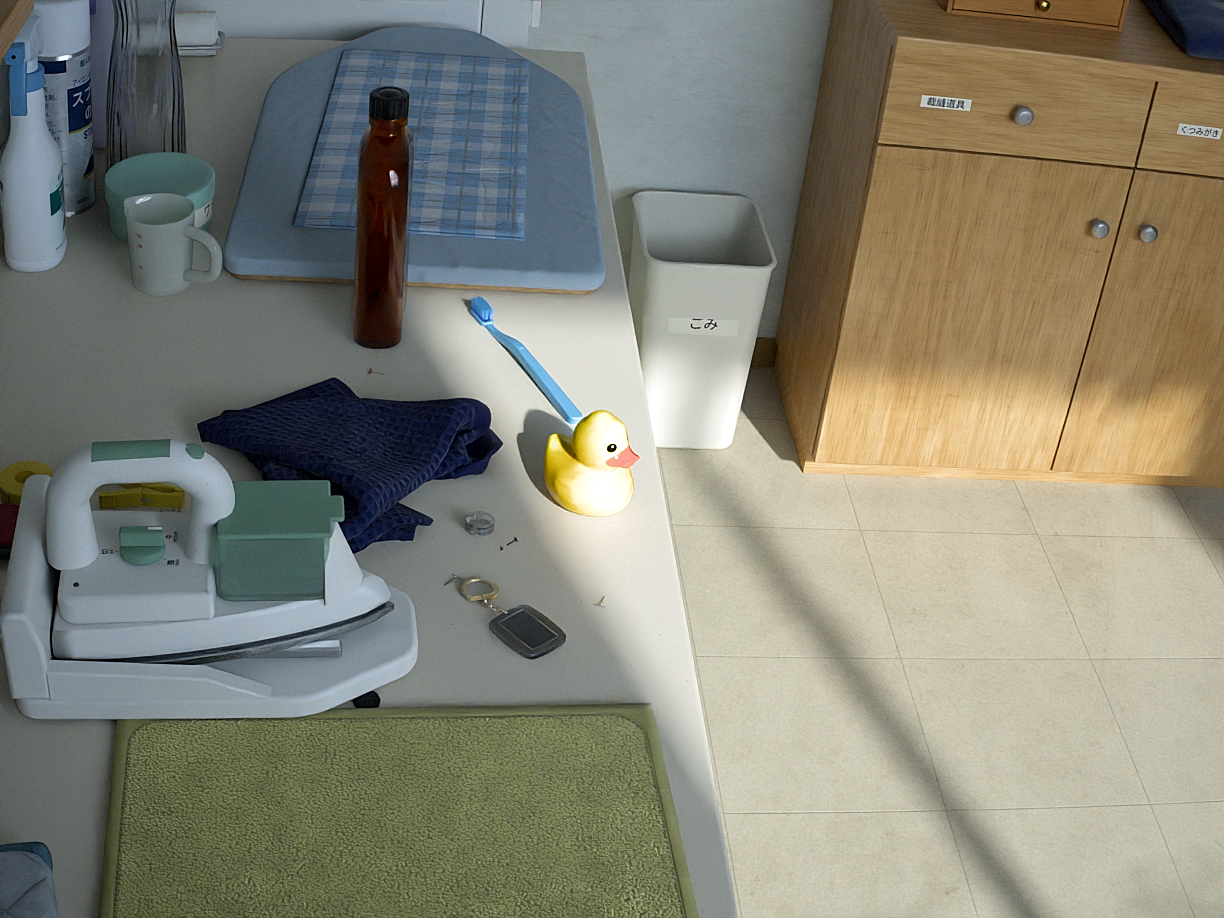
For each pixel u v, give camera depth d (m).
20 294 1.433
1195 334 2.663
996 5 2.415
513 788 1.030
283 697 1.045
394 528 1.210
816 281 2.757
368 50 1.857
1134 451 2.794
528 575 1.201
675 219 2.837
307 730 1.049
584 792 1.033
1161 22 2.504
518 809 1.016
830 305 2.663
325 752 1.036
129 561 1.035
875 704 2.390
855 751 2.309
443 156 1.657
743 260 2.863
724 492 2.762
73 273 1.469
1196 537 2.803
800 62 2.744
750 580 2.587
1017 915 2.091
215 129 1.730
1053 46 2.363
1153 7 2.537
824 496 2.783
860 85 2.508
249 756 1.025
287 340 1.414
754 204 2.808
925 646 2.504
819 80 2.766
